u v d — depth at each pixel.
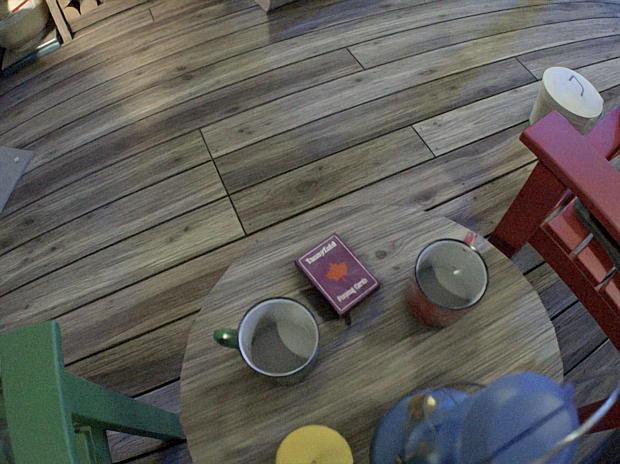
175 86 1.490
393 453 0.406
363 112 1.383
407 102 1.399
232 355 0.515
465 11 1.664
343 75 1.472
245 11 1.695
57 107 1.494
